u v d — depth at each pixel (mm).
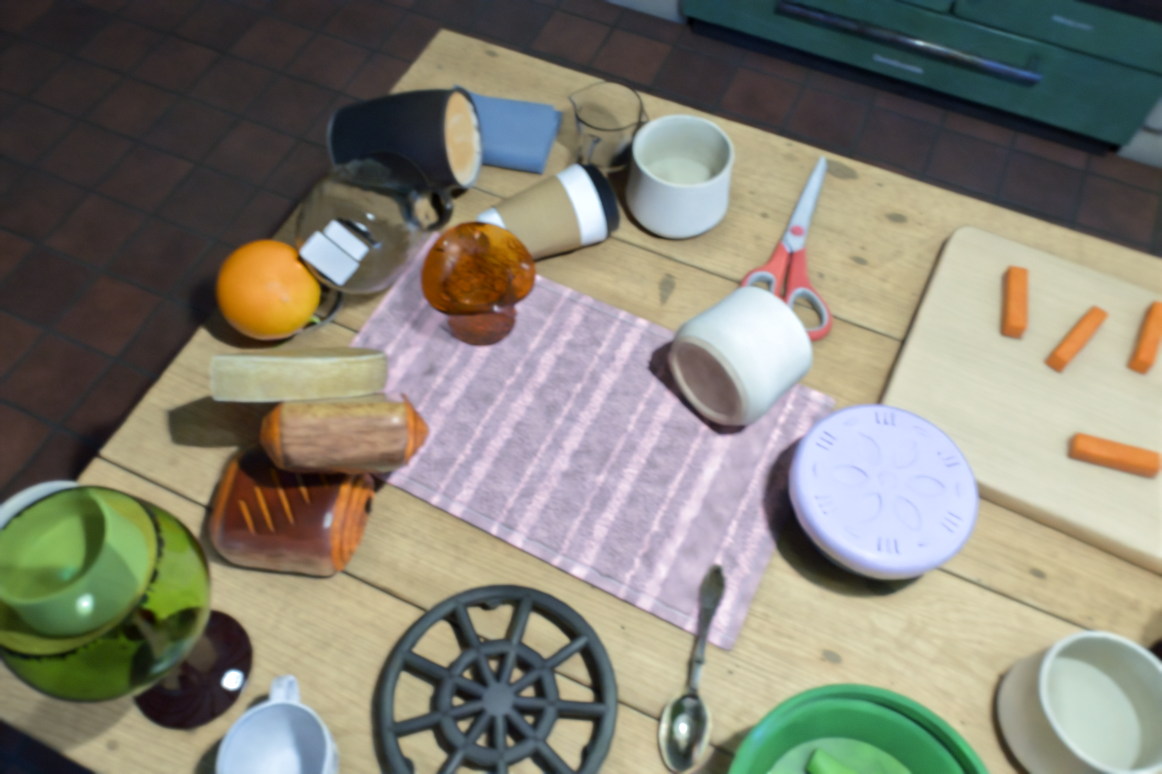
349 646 628
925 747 536
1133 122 1929
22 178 2048
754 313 662
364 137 779
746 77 2224
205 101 2173
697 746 592
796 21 2078
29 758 1438
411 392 724
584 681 617
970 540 669
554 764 572
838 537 597
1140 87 1866
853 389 732
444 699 591
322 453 586
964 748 515
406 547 664
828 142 2116
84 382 1783
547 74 914
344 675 618
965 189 2045
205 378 735
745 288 689
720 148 791
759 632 634
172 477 691
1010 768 590
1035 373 715
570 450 699
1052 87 1944
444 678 598
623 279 786
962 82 2022
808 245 806
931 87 2064
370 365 642
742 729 602
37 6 2343
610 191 759
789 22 2087
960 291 754
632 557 656
